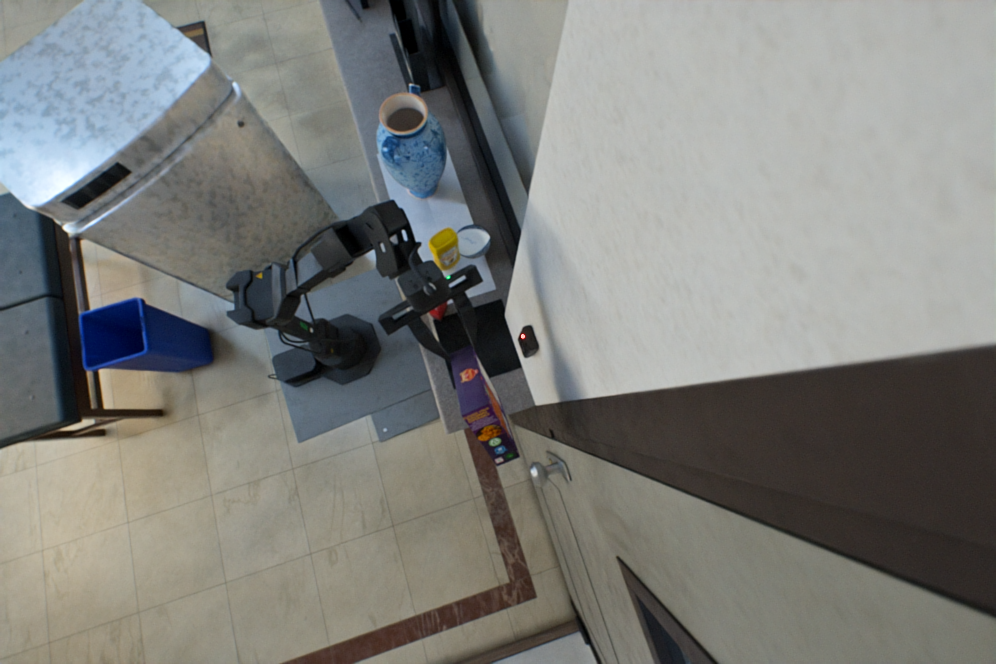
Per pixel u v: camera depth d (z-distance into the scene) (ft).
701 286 0.556
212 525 5.592
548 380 1.938
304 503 5.648
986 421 0.271
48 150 3.246
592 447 1.482
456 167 3.086
